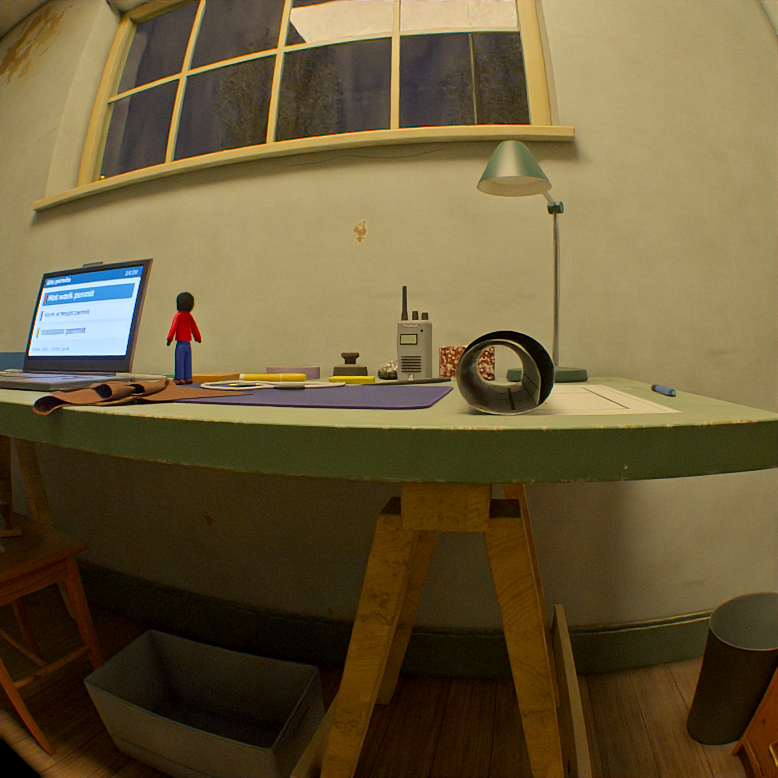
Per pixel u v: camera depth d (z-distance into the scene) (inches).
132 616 52.89
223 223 50.88
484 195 47.08
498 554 18.54
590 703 39.36
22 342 55.97
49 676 33.09
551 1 45.66
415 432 16.25
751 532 43.13
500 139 46.27
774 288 42.79
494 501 20.58
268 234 50.13
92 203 53.83
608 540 45.54
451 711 40.65
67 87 55.49
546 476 15.67
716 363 43.95
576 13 45.30
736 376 43.60
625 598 45.20
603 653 44.76
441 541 47.85
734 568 43.36
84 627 32.02
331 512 49.37
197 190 51.39
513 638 18.45
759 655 25.55
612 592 45.42
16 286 56.27
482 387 29.02
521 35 53.13
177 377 32.34
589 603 45.75
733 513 43.54
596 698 40.05
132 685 32.07
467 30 54.91
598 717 36.69
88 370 34.12
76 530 54.77
